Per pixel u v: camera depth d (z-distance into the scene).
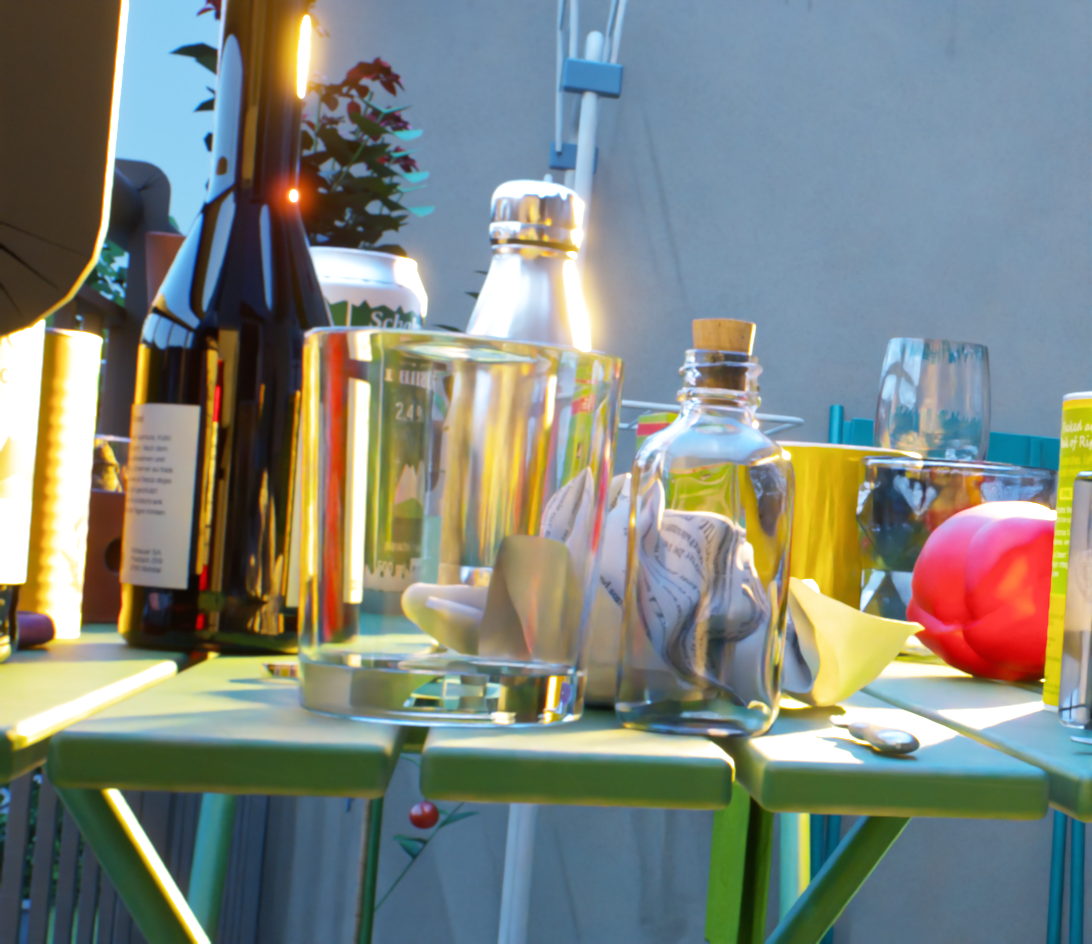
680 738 0.474
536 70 2.990
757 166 3.075
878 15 3.122
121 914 1.814
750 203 3.073
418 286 0.936
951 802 0.451
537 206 0.951
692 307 3.051
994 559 0.764
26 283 0.291
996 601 0.762
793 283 3.090
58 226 0.292
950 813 0.452
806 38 3.093
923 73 3.141
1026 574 0.765
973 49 3.161
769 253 3.081
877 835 1.015
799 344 3.093
